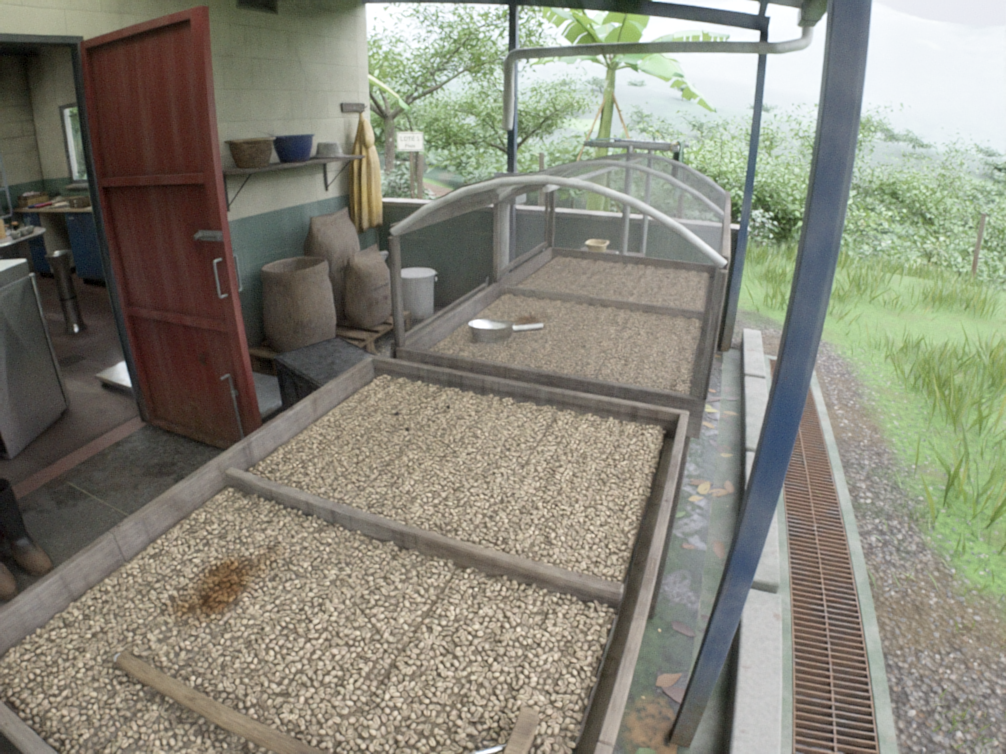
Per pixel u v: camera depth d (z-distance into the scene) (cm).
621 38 649.3
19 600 74.2
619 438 135.5
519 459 126.8
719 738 140.0
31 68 568.3
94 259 546.2
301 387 269.0
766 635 160.0
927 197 1941.4
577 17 615.0
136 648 73.8
